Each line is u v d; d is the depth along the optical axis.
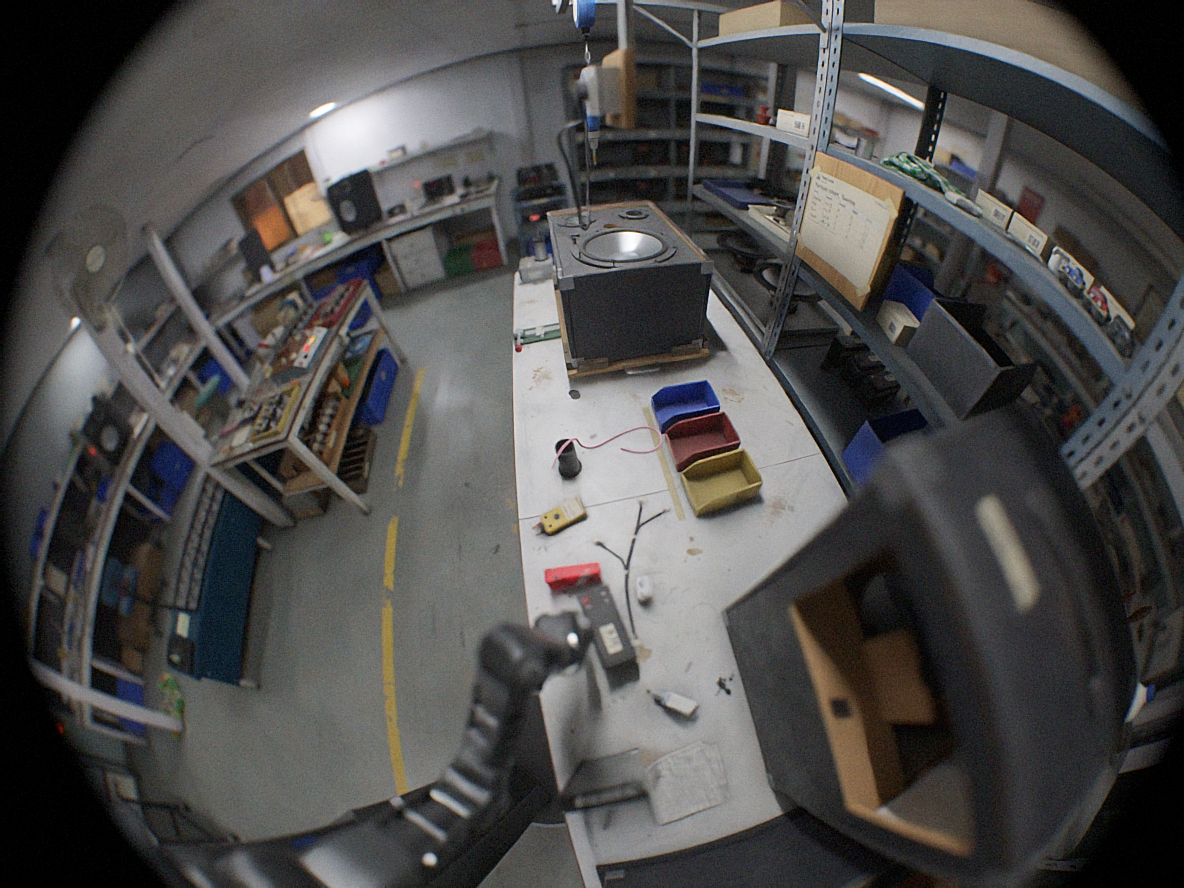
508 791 0.318
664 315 0.955
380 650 1.294
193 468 1.995
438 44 1.216
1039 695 0.079
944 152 1.972
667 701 0.552
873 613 0.579
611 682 0.618
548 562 0.774
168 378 1.683
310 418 1.705
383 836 0.155
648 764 0.513
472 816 0.253
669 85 2.568
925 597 0.177
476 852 0.357
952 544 0.158
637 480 0.891
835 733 0.287
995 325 1.431
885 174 0.442
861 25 0.245
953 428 0.213
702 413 0.933
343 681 1.173
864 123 2.808
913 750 0.293
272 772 0.742
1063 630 0.096
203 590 0.892
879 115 2.653
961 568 0.148
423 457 1.950
